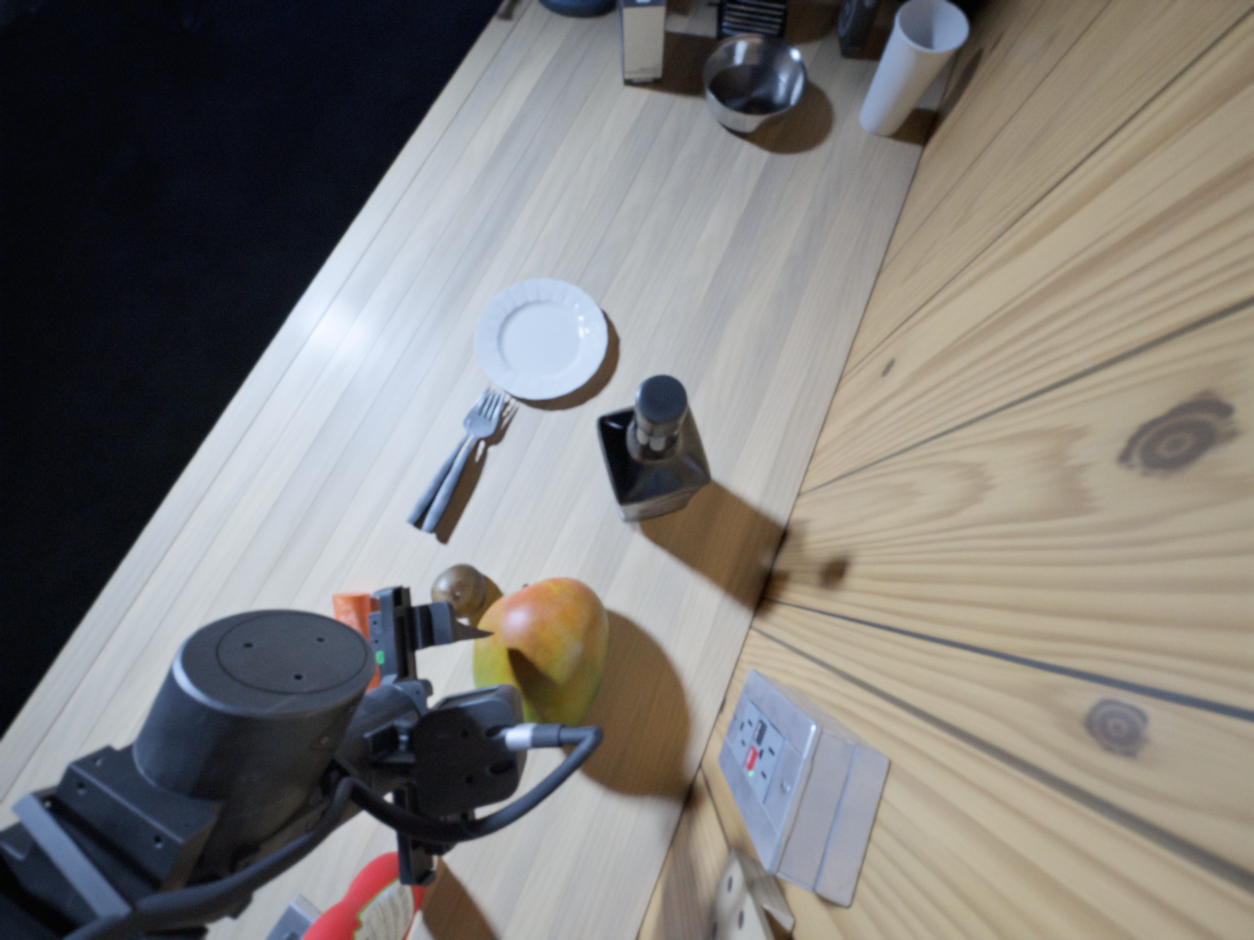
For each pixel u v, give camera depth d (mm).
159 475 1409
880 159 607
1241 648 106
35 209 1613
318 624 181
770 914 216
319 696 149
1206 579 118
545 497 501
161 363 1491
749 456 514
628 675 462
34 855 127
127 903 110
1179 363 149
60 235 1591
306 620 179
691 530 495
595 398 527
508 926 414
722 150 607
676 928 342
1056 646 149
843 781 197
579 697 374
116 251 1580
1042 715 145
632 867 425
